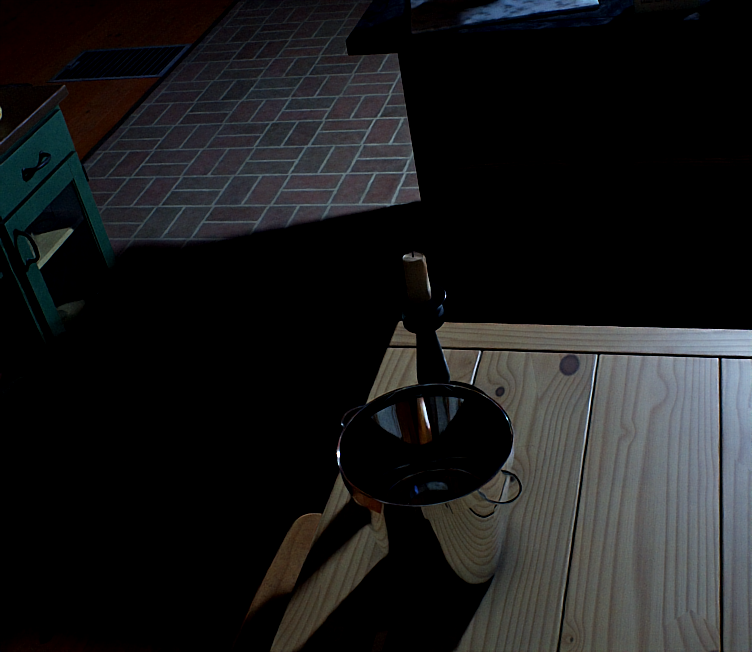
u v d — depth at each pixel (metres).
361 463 1.308
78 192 3.081
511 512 1.398
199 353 3.109
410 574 1.267
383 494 1.351
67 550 2.532
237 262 3.498
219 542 2.475
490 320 2.734
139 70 5.107
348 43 2.442
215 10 5.674
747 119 2.410
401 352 1.719
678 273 2.941
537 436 1.508
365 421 1.306
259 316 3.218
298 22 5.311
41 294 2.915
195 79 4.900
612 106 2.698
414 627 1.272
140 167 4.217
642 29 2.251
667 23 2.230
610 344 1.651
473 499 1.159
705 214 2.823
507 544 1.355
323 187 3.832
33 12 6.175
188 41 5.340
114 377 3.079
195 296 3.368
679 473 1.407
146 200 3.972
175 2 5.900
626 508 1.372
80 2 6.189
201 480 2.659
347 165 3.944
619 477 1.419
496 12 2.404
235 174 4.032
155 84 4.920
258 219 3.715
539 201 2.855
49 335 2.975
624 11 2.313
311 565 1.378
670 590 1.257
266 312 3.229
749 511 1.336
